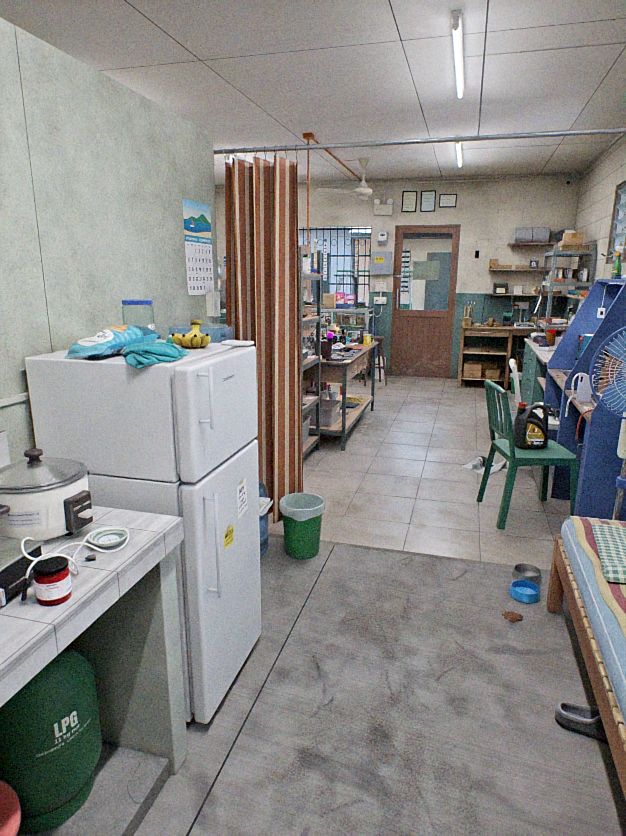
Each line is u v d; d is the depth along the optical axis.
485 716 1.879
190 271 2.593
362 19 2.851
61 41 3.146
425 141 2.488
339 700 1.946
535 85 3.821
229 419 1.766
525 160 6.316
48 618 1.064
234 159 2.657
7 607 1.098
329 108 4.382
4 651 0.970
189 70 3.580
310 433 4.736
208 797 1.582
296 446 3.090
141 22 2.902
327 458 4.503
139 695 1.608
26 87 1.592
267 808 1.551
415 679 2.049
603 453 2.775
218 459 1.708
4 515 1.301
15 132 1.566
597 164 6.054
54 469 1.364
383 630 2.330
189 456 1.551
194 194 2.582
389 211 7.610
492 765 1.691
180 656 1.624
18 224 1.600
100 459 1.634
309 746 1.755
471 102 4.206
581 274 5.903
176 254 2.466
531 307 7.500
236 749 1.742
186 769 1.671
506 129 4.977
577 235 5.799
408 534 3.193
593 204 6.113
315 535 2.891
